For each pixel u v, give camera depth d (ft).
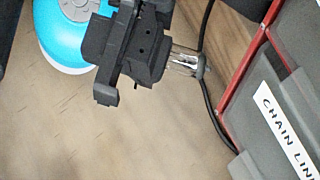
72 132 2.483
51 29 2.401
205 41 2.661
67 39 2.398
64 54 2.417
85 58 1.734
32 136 2.447
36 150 2.435
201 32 2.438
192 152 2.558
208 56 2.685
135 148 2.515
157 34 1.697
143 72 1.686
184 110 2.602
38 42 2.560
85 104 2.525
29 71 2.518
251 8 1.600
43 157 2.433
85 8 2.425
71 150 2.462
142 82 1.956
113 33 1.670
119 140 2.512
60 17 2.402
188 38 2.697
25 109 2.472
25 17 2.579
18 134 2.439
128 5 1.697
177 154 2.543
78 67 2.476
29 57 2.534
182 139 2.565
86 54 1.733
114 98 1.616
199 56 1.954
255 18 1.620
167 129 2.564
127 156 2.500
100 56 1.704
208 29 2.614
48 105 2.494
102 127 2.513
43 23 2.411
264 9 1.590
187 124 2.587
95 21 1.768
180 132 2.571
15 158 2.411
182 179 2.518
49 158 2.437
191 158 2.550
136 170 2.491
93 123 2.510
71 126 2.489
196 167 2.543
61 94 2.518
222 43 2.570
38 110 2.481
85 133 2.492
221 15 2.510
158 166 2.513
